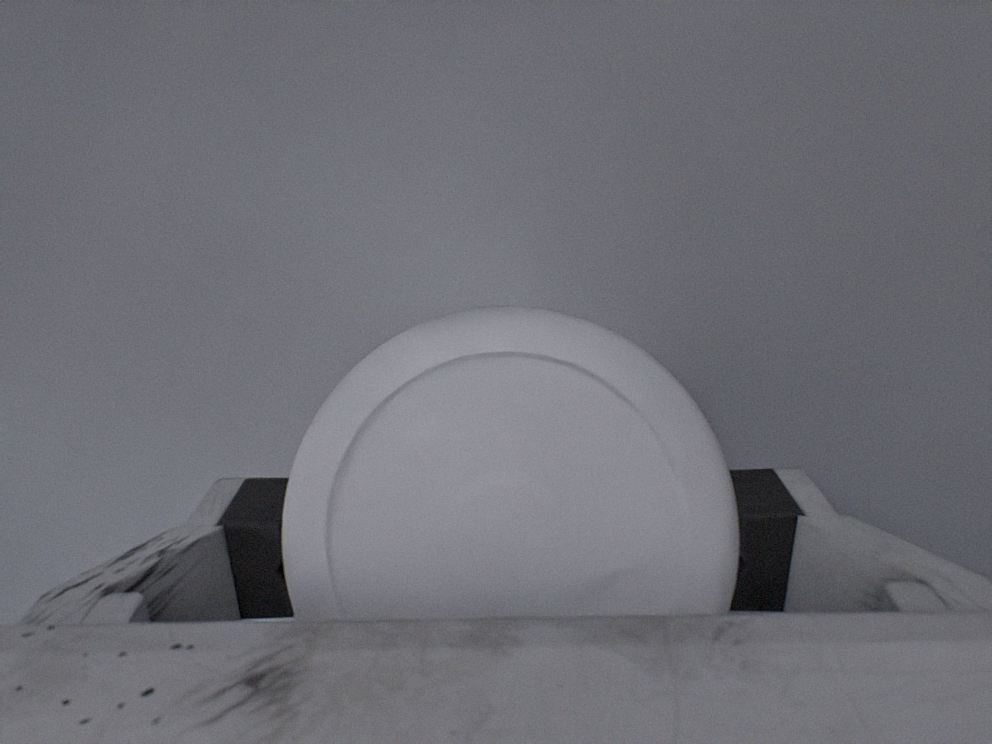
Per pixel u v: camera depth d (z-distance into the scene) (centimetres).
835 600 10.5
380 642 7.4
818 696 6.6
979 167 23.7
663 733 6.2
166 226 25.3
